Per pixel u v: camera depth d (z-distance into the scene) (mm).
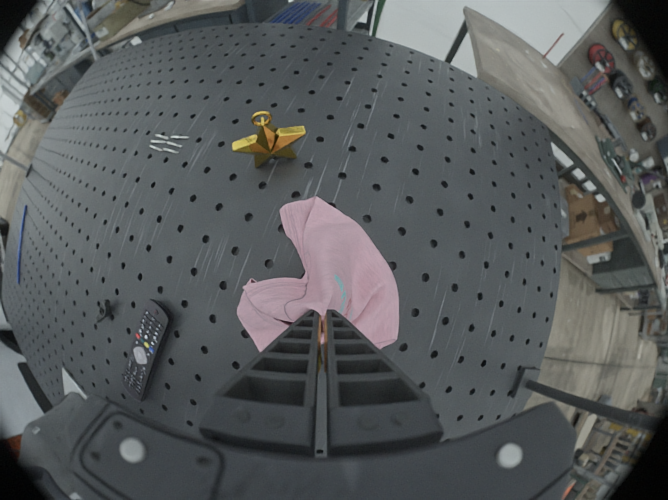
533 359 276
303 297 185
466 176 330
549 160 353
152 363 248
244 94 351
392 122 344
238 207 312
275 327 218
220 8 460
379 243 307
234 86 356
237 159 326
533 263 308
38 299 262
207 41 396
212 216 310
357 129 339
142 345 250
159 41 417
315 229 280
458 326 289
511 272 304
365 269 286
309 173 323
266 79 359
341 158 328
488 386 270
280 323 194
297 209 302
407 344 284
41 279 273
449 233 312
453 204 321
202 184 318
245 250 302
